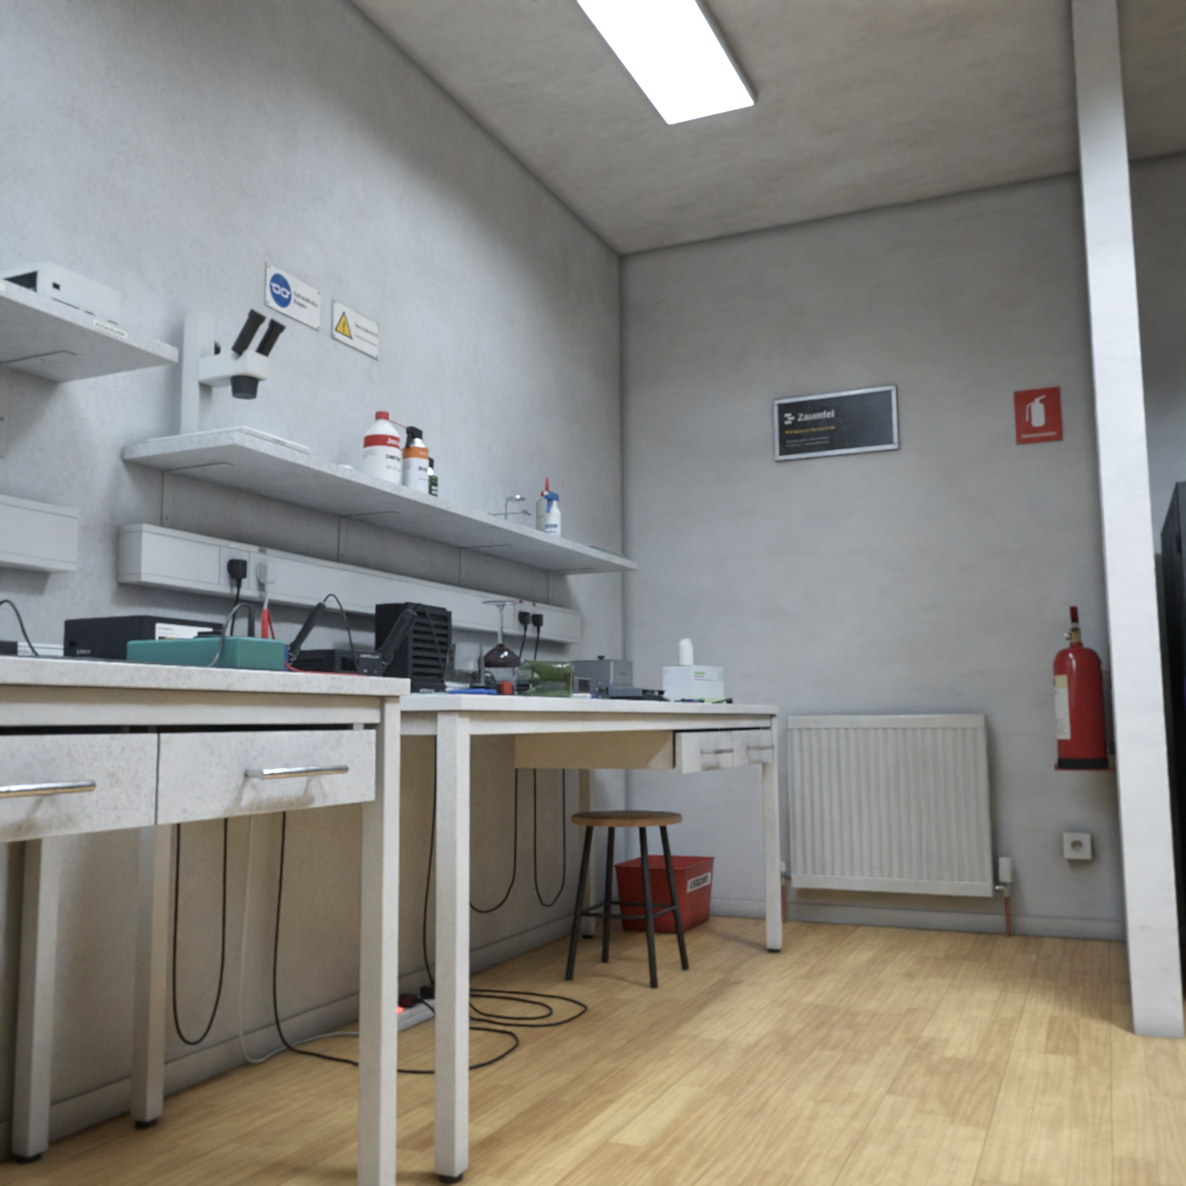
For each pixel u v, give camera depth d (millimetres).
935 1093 2205
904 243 4216
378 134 3104
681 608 4426
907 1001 2927
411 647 2724
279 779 1457
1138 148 3830
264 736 1435
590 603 4227
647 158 3877
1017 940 3717
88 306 1887
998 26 3149
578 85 3428
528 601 3633
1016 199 4068
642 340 4611
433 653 2814
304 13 2831
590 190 4108
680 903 3882
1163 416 3802
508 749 3588
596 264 4456
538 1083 2287
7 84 2025
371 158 3067
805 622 4223
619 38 3134
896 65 3335
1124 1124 2025
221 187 2521
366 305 3009
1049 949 3568
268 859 2543
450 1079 1804
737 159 3889
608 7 2997
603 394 4449
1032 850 3830
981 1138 1965
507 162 3803
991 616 3959
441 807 1861
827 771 4041
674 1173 1825
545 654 3863
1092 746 3574
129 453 2213
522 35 3175
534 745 3020
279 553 2539
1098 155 2827
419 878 3090
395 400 3110
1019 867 3841
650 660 4457
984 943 3673
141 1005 2073
